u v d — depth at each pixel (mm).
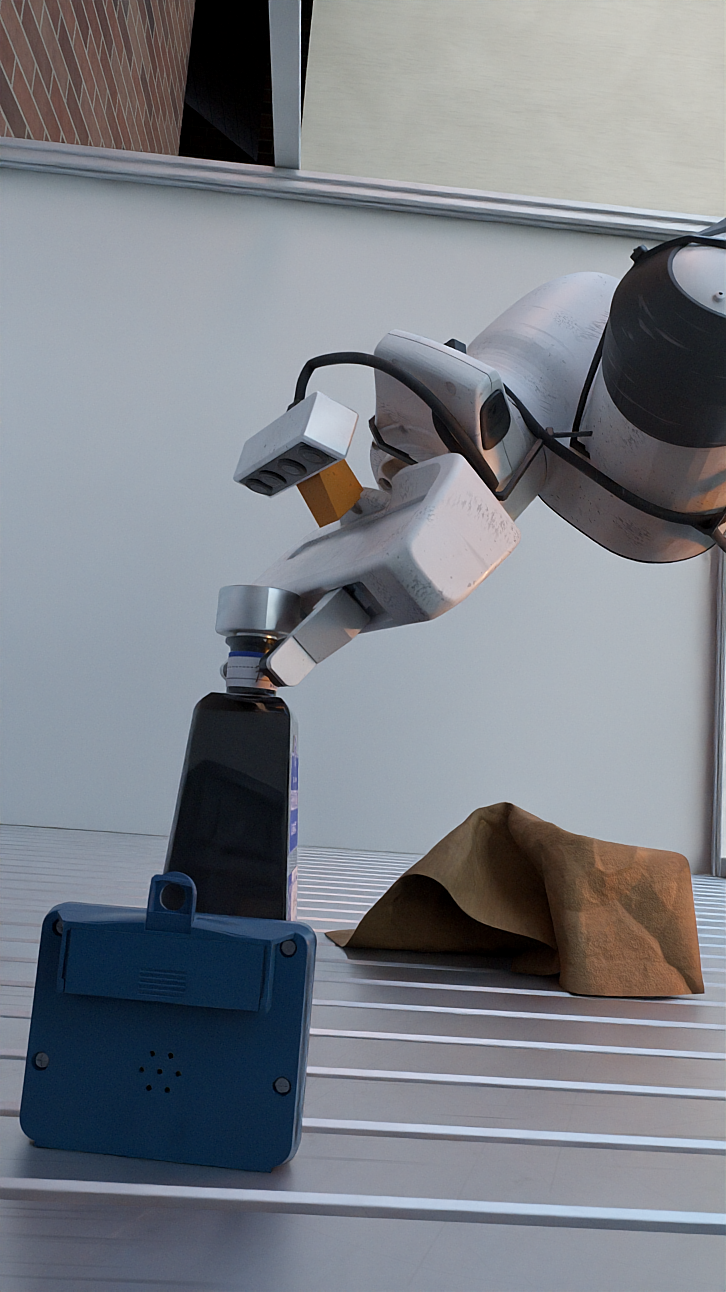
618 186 3950
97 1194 211
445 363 452
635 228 1421
